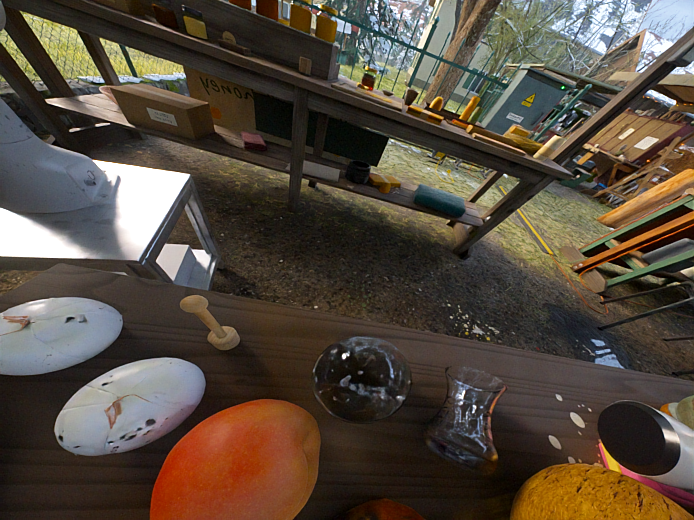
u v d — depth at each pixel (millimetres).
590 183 6192
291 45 892
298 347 216
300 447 120
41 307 145
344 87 883
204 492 93
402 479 169
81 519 121
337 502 152
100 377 134
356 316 1051
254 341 209
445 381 234
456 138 960
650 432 151
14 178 365
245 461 102
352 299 1114
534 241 2263
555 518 130
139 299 207
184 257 754
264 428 117
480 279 1539
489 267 1680
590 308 1672
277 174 1770
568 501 135
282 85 889
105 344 159
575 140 1124
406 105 1126
